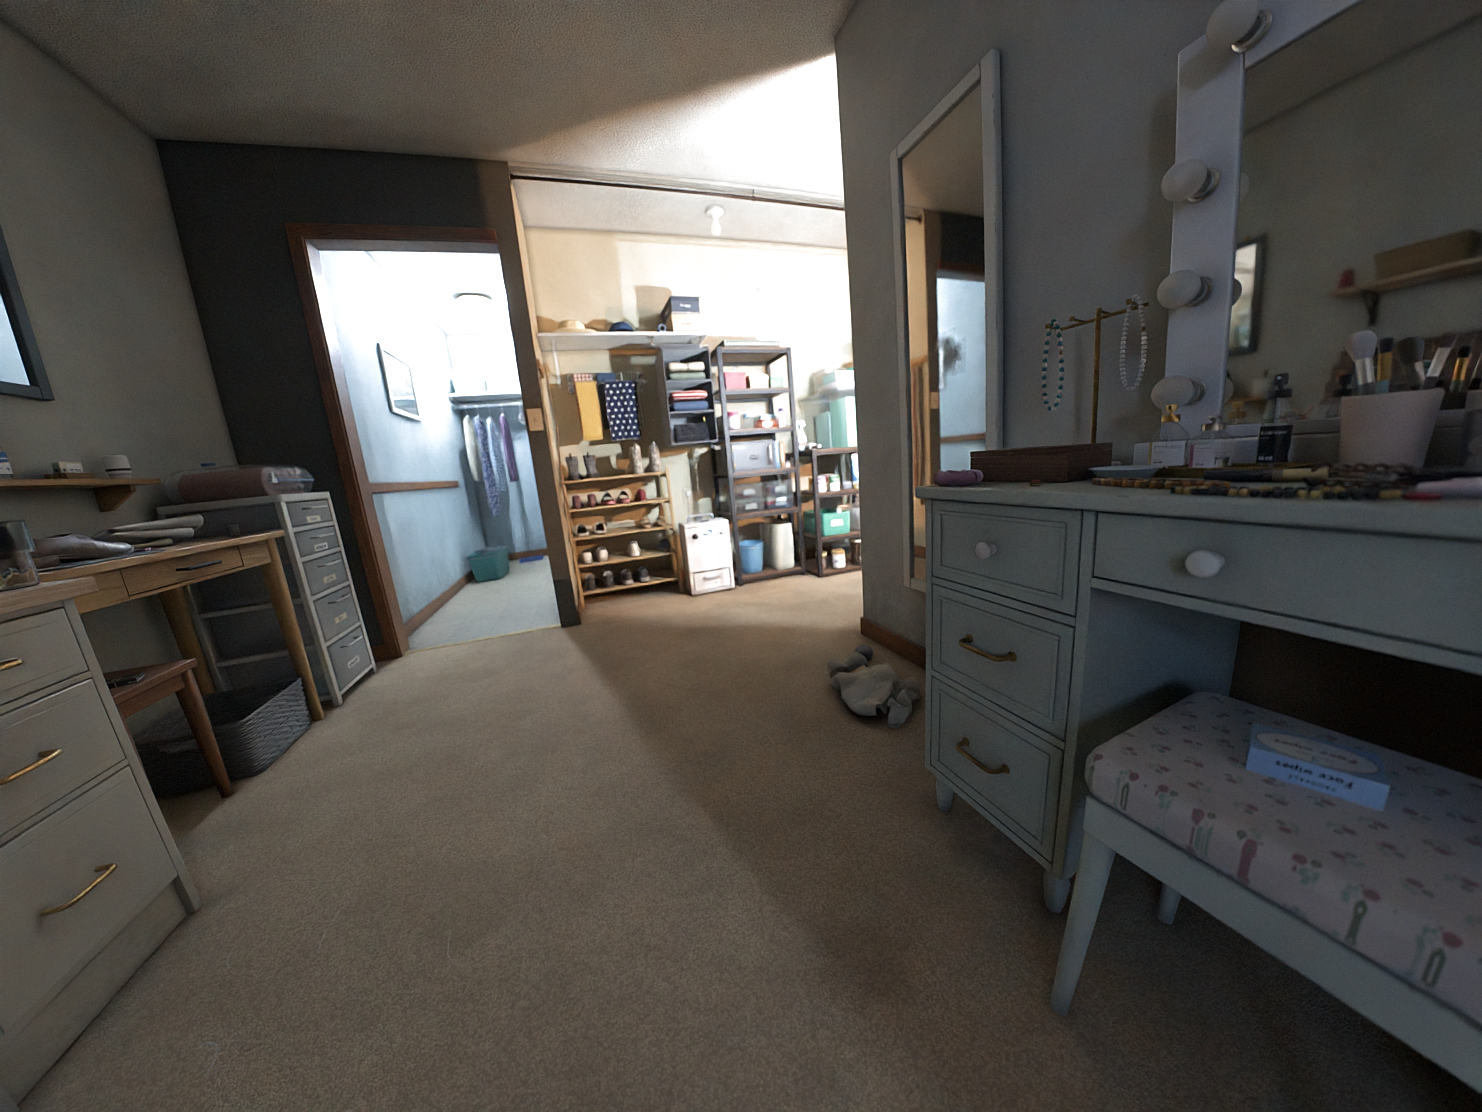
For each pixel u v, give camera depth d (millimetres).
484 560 4007
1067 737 679
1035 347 1112
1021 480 817
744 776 1216
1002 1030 612
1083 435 1036
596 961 762
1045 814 734
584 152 2125
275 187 1849
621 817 1101
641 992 708
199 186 1763
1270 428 598
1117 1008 619
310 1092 594
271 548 1565
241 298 1875
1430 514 326
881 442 1772
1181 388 720
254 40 1376
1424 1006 309
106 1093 593
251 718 1360
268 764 1406
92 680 776
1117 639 658
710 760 1297
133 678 1056
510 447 4630
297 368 1986
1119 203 882
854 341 1832
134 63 1380
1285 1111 491
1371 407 496
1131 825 503
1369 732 648
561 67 1642
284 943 818
